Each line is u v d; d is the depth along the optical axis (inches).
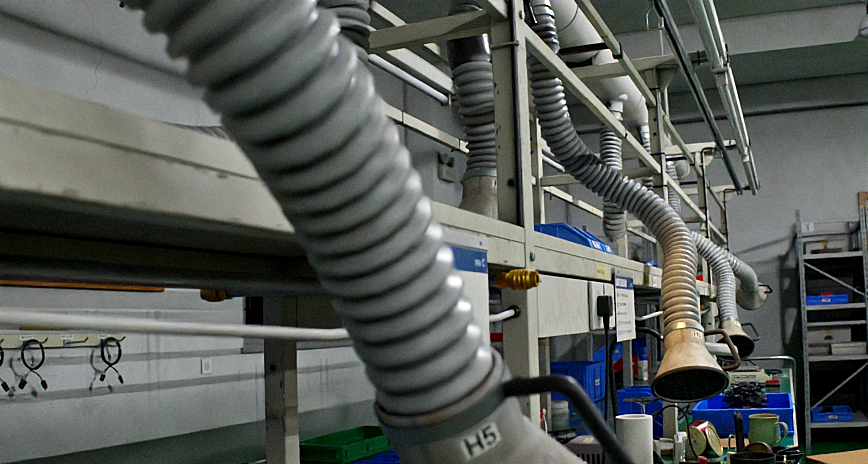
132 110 159.97
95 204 16.25
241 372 187.62
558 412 122.37
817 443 251.07
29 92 14.57
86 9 148.80
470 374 19.89
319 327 52.03
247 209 20.95
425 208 18.97
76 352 142.41
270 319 48.67
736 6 224.97
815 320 289.98
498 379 20.31
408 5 223.27
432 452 19.87
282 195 17.51
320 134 15.93
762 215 303.35
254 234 22.69
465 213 34.91
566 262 49.92
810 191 296.21
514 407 20.88
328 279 19.22
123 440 151.20
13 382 128.62
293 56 14.97
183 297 171.10
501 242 39.05
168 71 170.60
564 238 65.33
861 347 243.60
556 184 99.41
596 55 98.98
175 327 18.70
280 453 47.62
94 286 146.81
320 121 15.90
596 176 81.01
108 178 16.49
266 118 15.51
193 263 41.42
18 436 128.34
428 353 19.14
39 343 129.36
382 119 17.07
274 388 48.16
